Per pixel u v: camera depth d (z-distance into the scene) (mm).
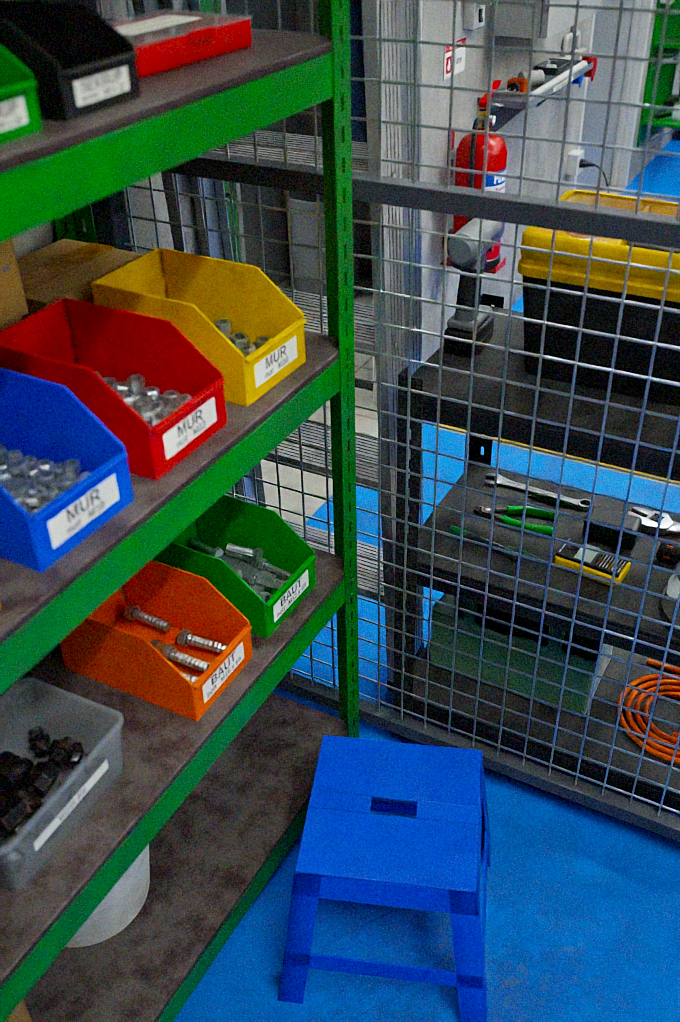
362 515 2634
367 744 1589
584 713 1855
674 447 1330
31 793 1224
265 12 3401
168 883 1588
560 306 1462
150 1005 1423
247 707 1410
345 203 1272
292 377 1310
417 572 1686
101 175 861
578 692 1653
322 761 1562
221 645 1415
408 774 1537
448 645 1932
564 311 1464
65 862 1162
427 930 1641
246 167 1408
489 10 2814
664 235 1177
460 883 1377
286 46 1123
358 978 1575
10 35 825
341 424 1440
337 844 1433
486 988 1557
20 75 802
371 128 1353
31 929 1091
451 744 1858
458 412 1516
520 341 1664
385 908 1677
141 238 1713
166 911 1547
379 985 1565
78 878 1144
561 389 1520
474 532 1789
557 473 2786
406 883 1379
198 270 1356
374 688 2106
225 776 1767
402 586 1768
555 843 1777
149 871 1578
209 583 1401
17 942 1078
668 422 1431
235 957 1608
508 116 2975
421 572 1731
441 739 1868
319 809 1485
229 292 1349
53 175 811
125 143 878
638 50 4584
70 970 1469
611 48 4345
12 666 927
